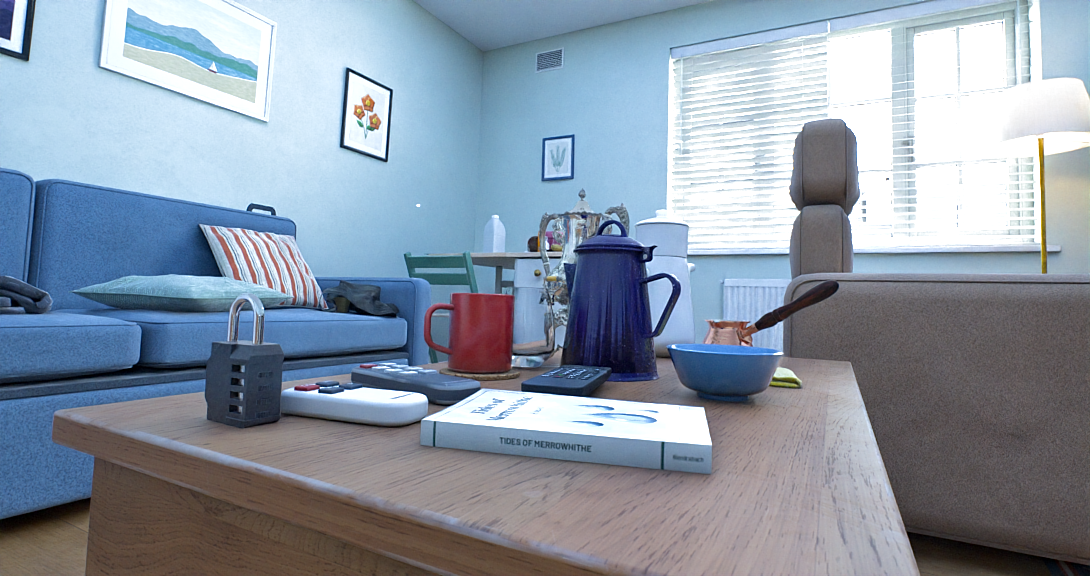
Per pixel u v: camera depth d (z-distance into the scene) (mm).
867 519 242
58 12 1825
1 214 1528
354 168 2978
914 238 2759
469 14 3539
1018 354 1054
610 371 614
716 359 522
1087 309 1008
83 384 1159
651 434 325
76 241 1684
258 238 2107
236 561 320
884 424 1140
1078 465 997
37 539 1084
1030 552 1041
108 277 1760
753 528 229
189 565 341
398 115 3278
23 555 1017
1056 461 1014
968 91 2676
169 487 358
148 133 2071
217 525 331
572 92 3688
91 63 1908
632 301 686
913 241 2851
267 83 2498
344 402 396
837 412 500
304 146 2693
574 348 691
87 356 1157
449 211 3718
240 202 2400
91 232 1717
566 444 321
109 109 1957
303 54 2683
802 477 301
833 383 704
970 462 1073
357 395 404
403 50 3312
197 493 343
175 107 2157
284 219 2348
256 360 374
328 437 353
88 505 1264
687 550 206
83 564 993
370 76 3076
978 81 2659
